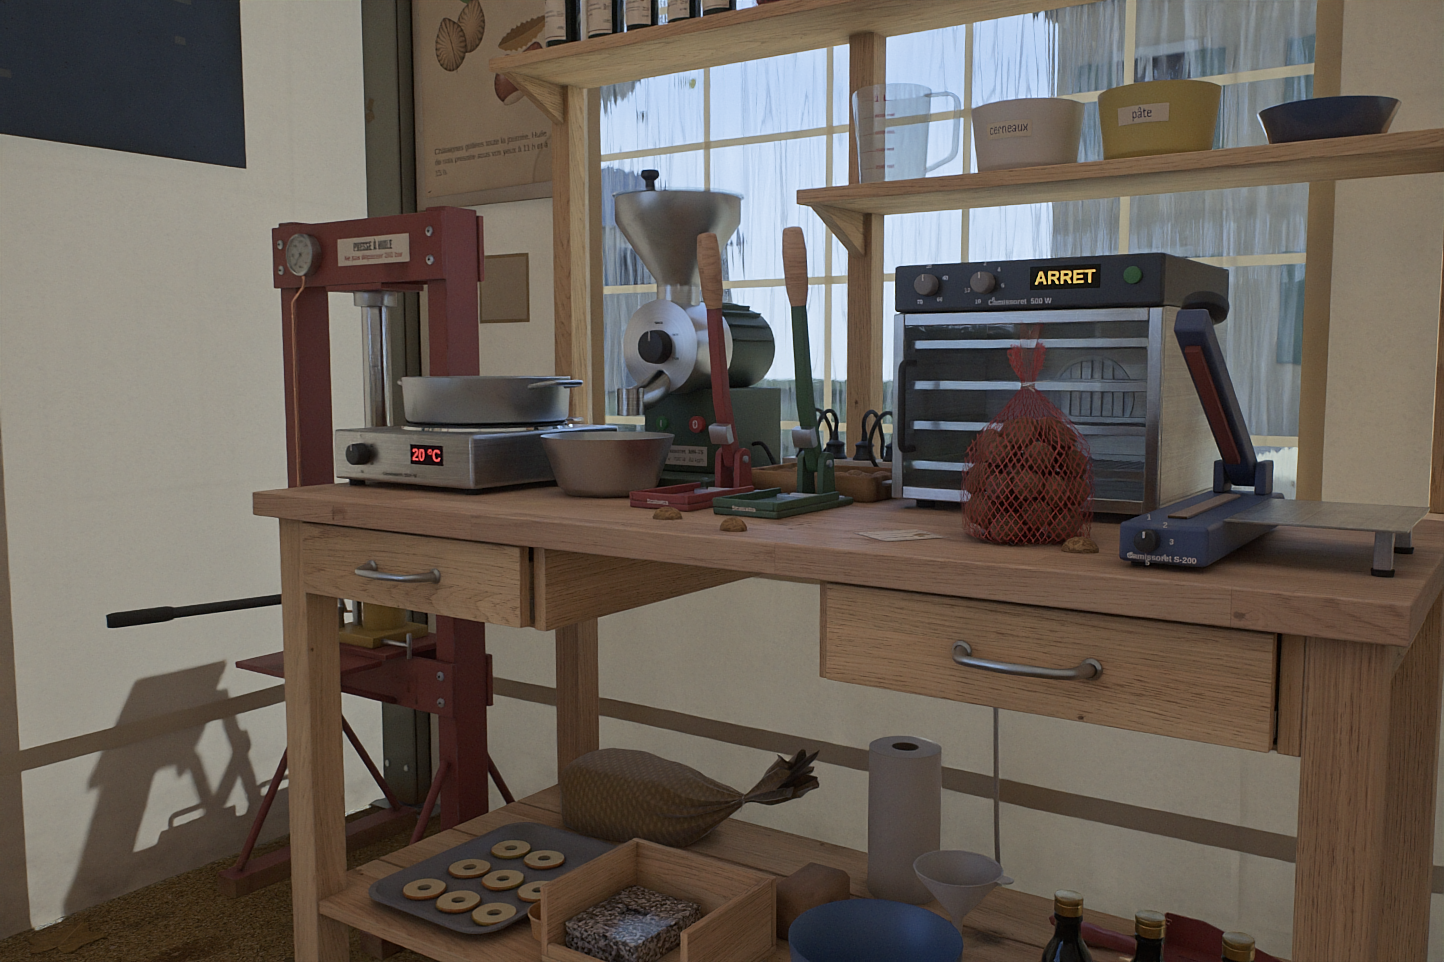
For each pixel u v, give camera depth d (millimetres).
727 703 2389
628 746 2546
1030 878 2051
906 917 1565
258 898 2389
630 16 2066
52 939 2216
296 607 1840
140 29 2319
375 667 2265
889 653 1251
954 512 1559
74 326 2269
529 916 1746
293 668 1856
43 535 2244
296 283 2406
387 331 2351
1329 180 1611
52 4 2184
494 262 2638
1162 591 1077
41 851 2271
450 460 1775
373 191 2763
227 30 2467
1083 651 1134
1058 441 1271
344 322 2763
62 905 2303
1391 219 1674
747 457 1718
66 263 2251
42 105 2179
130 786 2405
